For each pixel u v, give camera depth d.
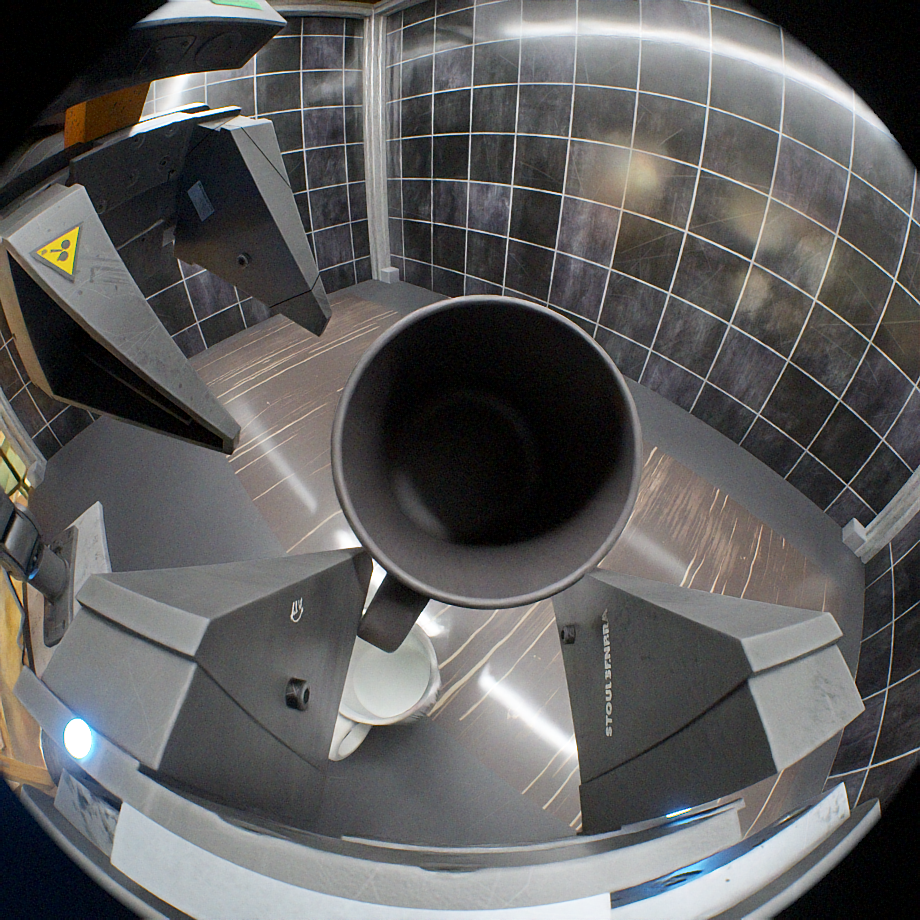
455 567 0.124
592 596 0.084
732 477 0.455
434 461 0.187
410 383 0.143
